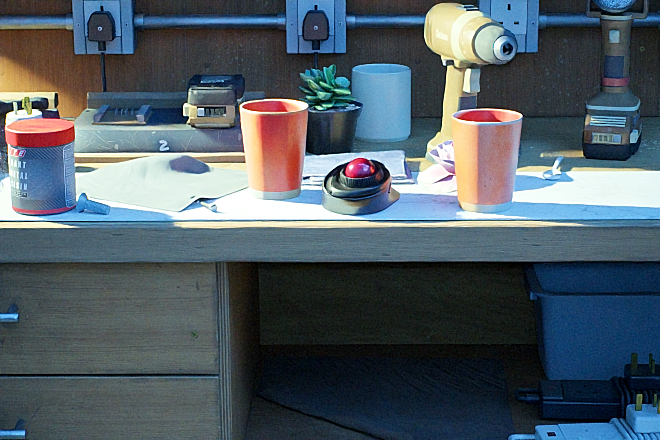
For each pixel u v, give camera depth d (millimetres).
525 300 2310
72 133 1708
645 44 2199
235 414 1834
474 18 1850
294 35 2151
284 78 2217
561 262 2257
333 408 2077
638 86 2215
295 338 2330
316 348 2314
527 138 2093
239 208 1733
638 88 2216
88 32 2129
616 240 1673
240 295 1923
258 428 2021
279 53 2207
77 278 1713
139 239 1677
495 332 2324
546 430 1912
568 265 2257
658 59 2205
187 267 1708
